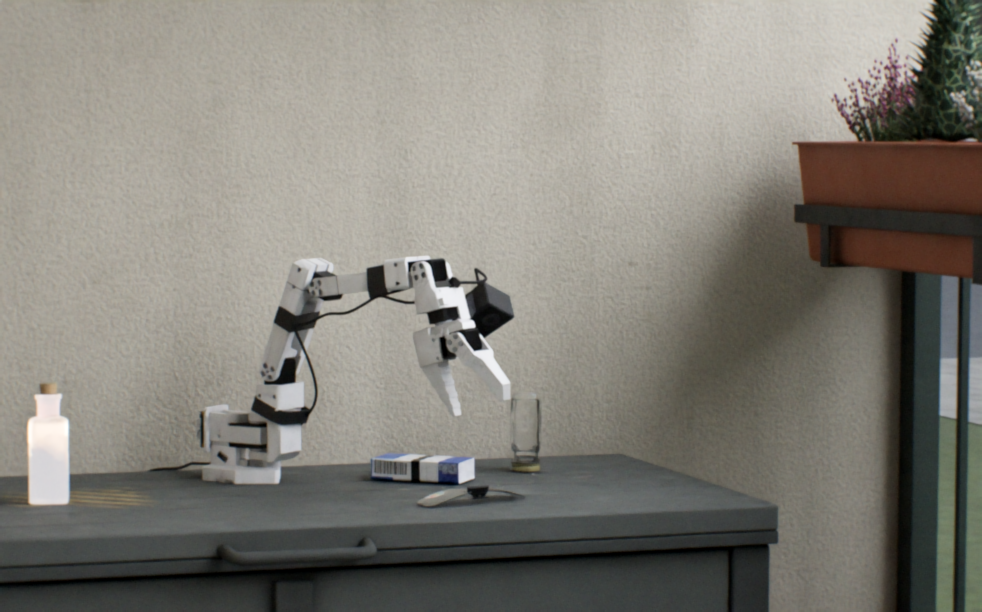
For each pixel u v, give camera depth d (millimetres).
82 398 3015
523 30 3165
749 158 3272
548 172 3186
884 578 3368
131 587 2536
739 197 3271
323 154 3092
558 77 3183
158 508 2685
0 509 2669
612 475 2964
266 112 3067
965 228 2793
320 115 3088
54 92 2984
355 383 3121
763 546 2749
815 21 3291
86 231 3006
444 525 2618
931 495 3333
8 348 2984
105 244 3014
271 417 2869
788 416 3310
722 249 3267
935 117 2960
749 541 2729
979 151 2777
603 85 3203
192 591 2556
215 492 2808
